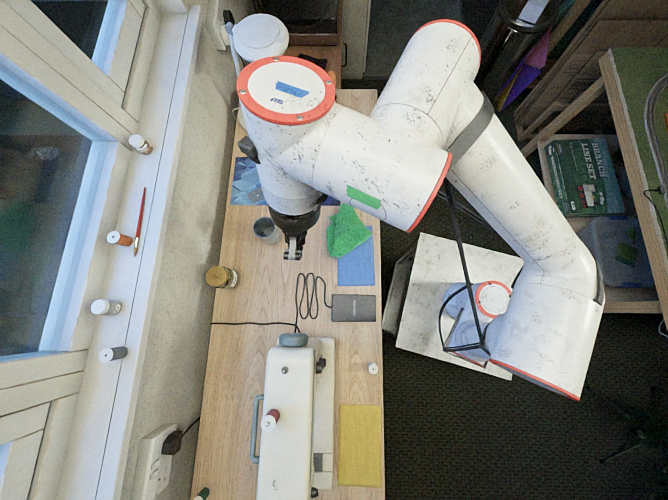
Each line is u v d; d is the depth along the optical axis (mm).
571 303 370
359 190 217
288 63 218
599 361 1501
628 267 1382
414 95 215
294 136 206
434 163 203
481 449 1411
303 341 590
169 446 650
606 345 1520
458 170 285
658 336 1527
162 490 707
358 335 846
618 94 1078
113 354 537
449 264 1014
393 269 1524
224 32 925
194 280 845
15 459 458
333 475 760
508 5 1345
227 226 936
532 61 1588
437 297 987
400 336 957
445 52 224
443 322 966
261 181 283
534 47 1420
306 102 203
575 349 355
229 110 1082
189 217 814
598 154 1451
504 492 1366
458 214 1714
